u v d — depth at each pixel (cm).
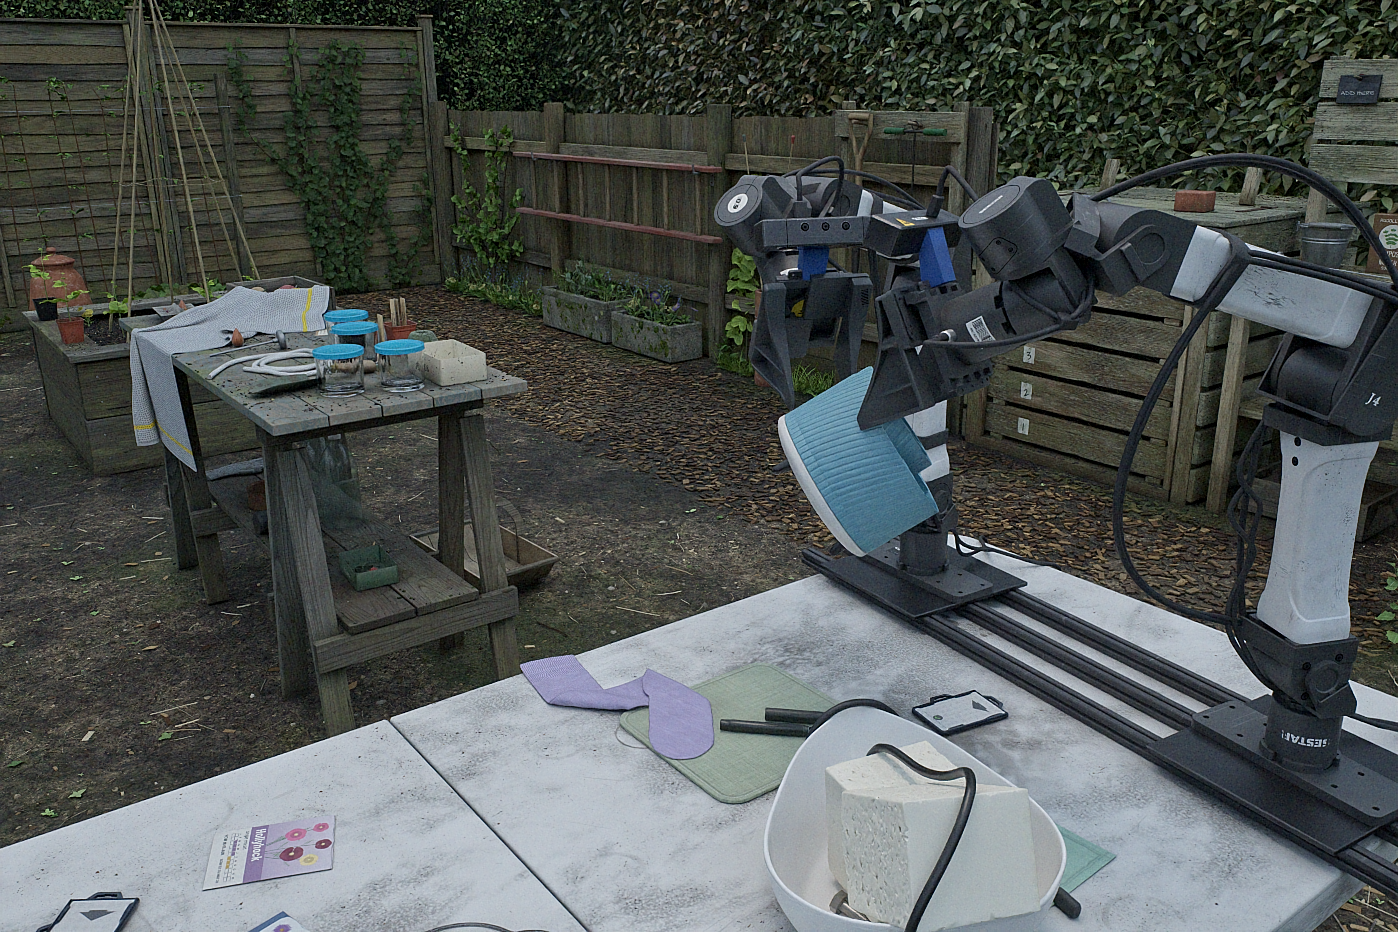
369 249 826.5
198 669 291.0
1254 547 105.9
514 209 768.1
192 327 312.1
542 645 302.6
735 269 584.3
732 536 373.9
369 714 269.4
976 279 449.7
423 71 816.4
